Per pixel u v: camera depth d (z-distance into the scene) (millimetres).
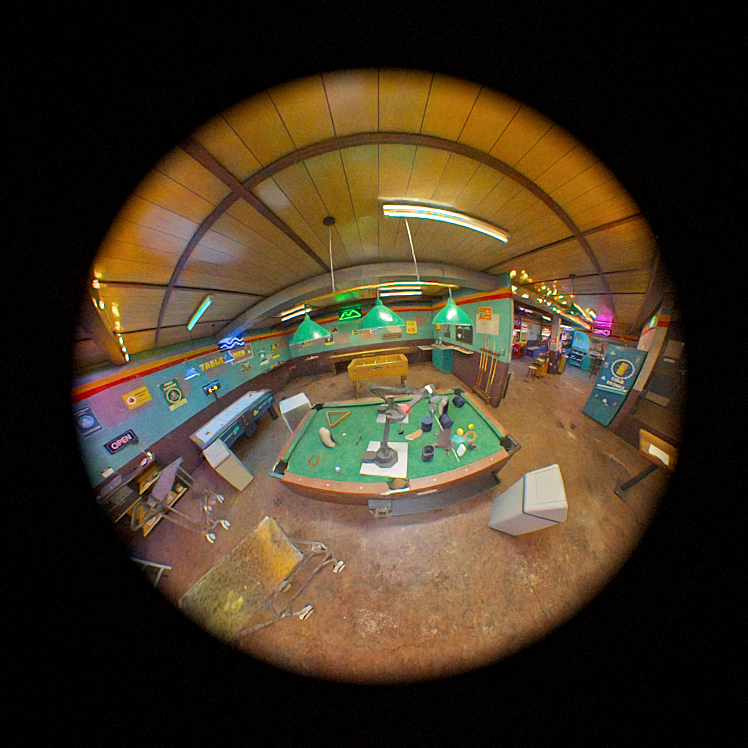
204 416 1213
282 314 3014
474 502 761
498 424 906
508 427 1533
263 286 1117
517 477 748
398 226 674
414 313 4972
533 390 2135
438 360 4337
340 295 2928
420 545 511
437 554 388
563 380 1874
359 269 1425
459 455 801
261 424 2427
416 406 1554
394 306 4873
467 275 1387
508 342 1583
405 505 775
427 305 4823
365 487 666
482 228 433
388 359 3668
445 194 255
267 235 392
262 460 1442
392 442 1071
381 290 3045
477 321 2363
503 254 705
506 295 1309
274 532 227
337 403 1753
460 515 689
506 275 1125
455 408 1373
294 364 5728
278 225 349
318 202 300
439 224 581
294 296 1515
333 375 5443
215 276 392
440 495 790
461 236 676
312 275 1430
